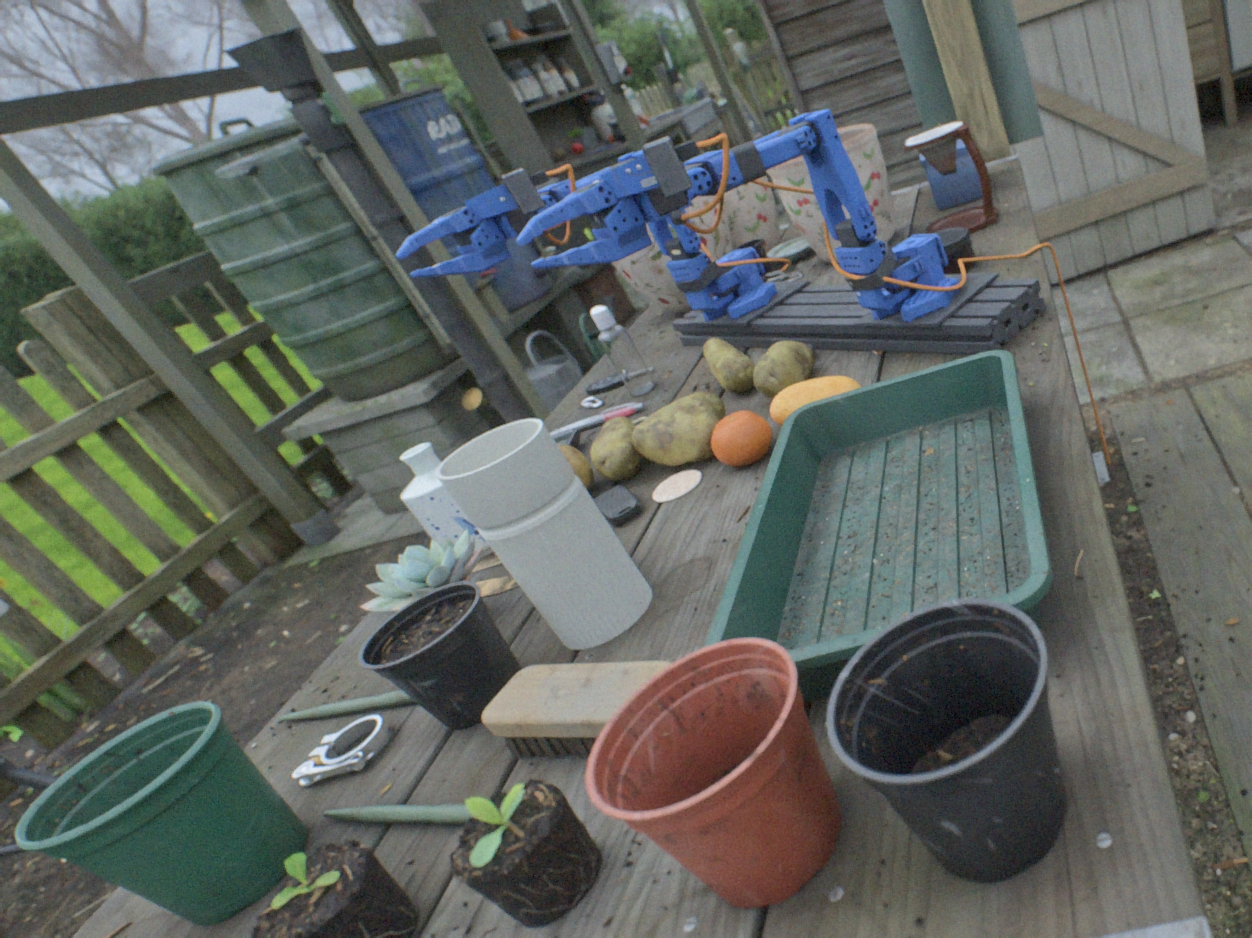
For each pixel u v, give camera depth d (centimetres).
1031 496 59.2
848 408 84.0
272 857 55.1
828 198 92.6
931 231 145.8
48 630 242.6
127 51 2059.2
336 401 314.3
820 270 146.2
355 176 243.6
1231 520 181.5
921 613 44.0
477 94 427.6
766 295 121.6
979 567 62.7
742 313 119.7
